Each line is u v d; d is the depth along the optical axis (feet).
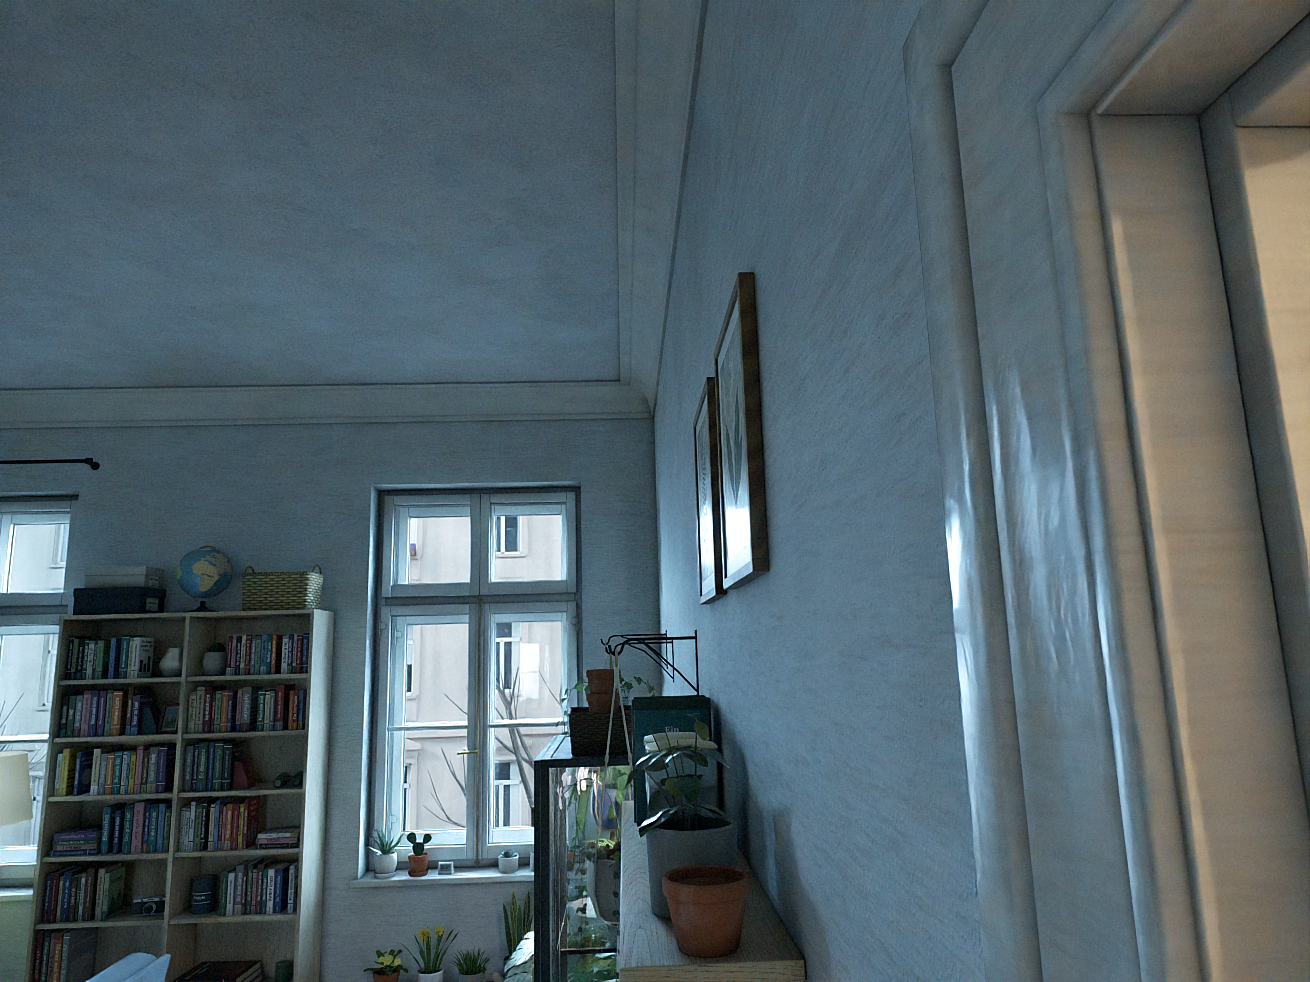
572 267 10.522
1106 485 1.043
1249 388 1.045
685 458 8.213
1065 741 1.132
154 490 14.854
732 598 4.898
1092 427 1.061
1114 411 1.057
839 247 2.401
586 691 9.860
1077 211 1.105
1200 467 1.034
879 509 2.077
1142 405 1.046
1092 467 1.059
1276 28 0.963
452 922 13.770
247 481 14.945
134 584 13.753
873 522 2.129
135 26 6.353
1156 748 0.984
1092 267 1.091
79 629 13.798
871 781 2.191
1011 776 1.246
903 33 1.839
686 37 6.165
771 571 3.599
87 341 12.474
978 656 1.313
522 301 11.493
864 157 2.144
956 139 1.429
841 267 2.384
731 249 4.646
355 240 9.691
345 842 13.928
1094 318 1.079
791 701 3.223
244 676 13.397
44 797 12.926
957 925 1.636
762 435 3.758
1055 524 1.149
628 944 3.258
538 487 15.650
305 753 13.185
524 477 15.147
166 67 6.798
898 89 1.879
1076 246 1.100
